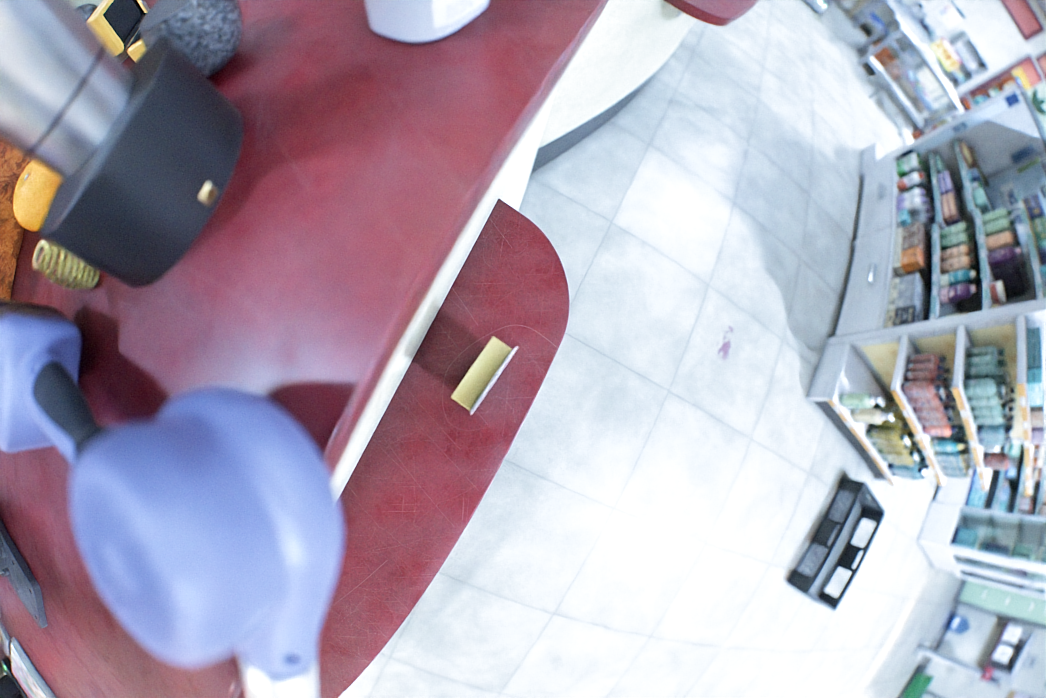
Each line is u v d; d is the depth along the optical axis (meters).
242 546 0.064
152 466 0.053
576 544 1.141
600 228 1.257
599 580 1.141
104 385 0.116
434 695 0.993
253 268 0.140
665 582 1.178
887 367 1.157
